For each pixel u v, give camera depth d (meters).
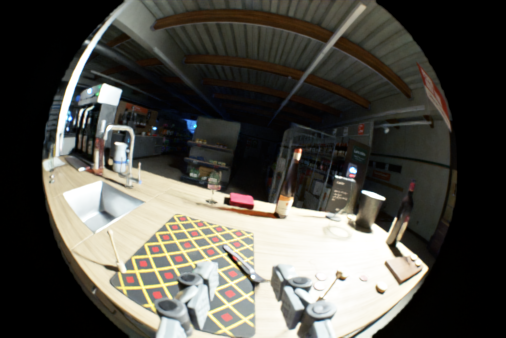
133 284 0.175
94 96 0.507
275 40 2.861
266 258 0.413
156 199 0.602
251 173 7.710
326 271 0.362
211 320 0.169
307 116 8.248
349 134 3.501
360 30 1.334
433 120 1.845
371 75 2.649
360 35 1.533
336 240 0.570
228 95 8.172
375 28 1.038
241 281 0.299
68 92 0.341
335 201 0.828
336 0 0.868
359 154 2.692
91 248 0.178
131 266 0.220
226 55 3.940
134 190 0.602
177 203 0.634
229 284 0.282
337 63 2.958
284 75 4.037
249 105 9.878
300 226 0.680
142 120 5.206
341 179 0.811
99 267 0.149
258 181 6.235
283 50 3.236
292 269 0.076
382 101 3.301
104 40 1.500
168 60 2.980
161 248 0.330
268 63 3.928
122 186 0.588
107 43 1.734
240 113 12.454
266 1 1.521
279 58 3.568
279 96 6.099
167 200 0.630
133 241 0.306
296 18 1.860
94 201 0.476
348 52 1.961
